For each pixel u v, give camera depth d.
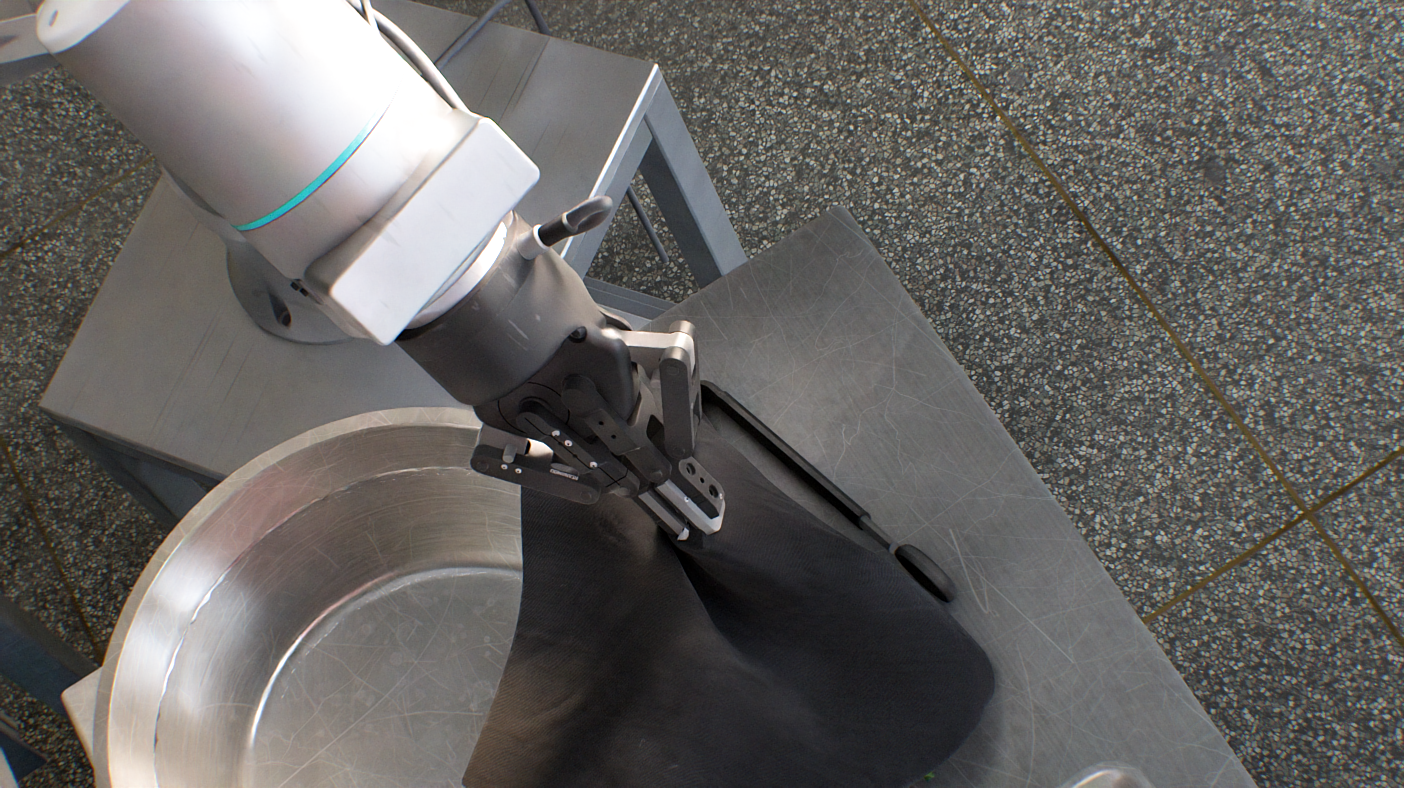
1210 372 2.087
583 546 1.204
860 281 1.354
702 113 2.308
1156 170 2.175
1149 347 2.109
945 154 2.231
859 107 2.271
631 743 1.160
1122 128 2.200
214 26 0.975
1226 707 1.967
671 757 1.144
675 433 1.116
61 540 2.283
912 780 1.196
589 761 1.176
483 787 1.200
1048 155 2.206
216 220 1.555
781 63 2.310
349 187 1.013
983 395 2.127
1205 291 2.118
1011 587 1.264
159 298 1.704
